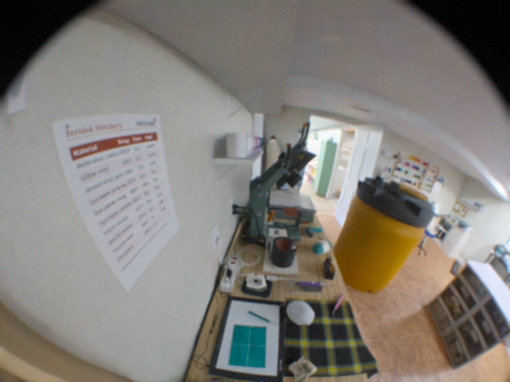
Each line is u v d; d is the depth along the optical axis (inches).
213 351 19.94
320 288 29.54
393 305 57.39
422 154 75.87
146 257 11.05
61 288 4.27
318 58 22.32
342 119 80.60
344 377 16.46
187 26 4.10
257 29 5.19
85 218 5.54
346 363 18.06
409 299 58.74
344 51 16.25
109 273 7.51
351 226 61.60
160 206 12.06
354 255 61.72
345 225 67.39
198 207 19.73
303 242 42.34
